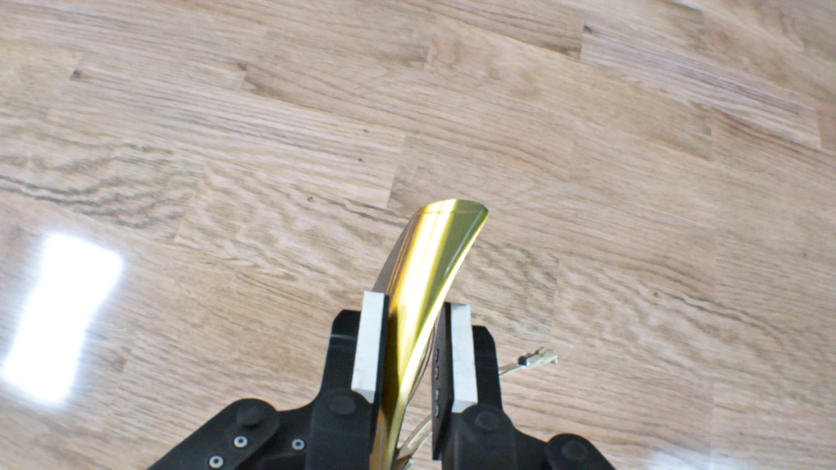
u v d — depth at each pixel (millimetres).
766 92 472
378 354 145
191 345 312
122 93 364
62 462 275
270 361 316
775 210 421
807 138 460
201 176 351
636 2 484
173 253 330
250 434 119
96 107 357
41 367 291
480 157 391
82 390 291
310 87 390
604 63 447
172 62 380
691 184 415
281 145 369
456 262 157
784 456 345
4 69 356
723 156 432
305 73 394
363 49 410
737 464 337
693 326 370
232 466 112
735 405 353
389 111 393
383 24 423
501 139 400
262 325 323
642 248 386
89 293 312
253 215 347
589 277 370
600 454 128
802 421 356
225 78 382
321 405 129
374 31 419
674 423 341
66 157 340
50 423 281
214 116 369
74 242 321
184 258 330
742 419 350
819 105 481
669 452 334
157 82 372
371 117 389
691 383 354
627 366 351
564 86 429
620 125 424
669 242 392
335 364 146
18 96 350
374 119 388
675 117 438
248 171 358
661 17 483
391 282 182
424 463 309
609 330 358
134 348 305
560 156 403
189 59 383
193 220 339
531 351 344
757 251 403
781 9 527
